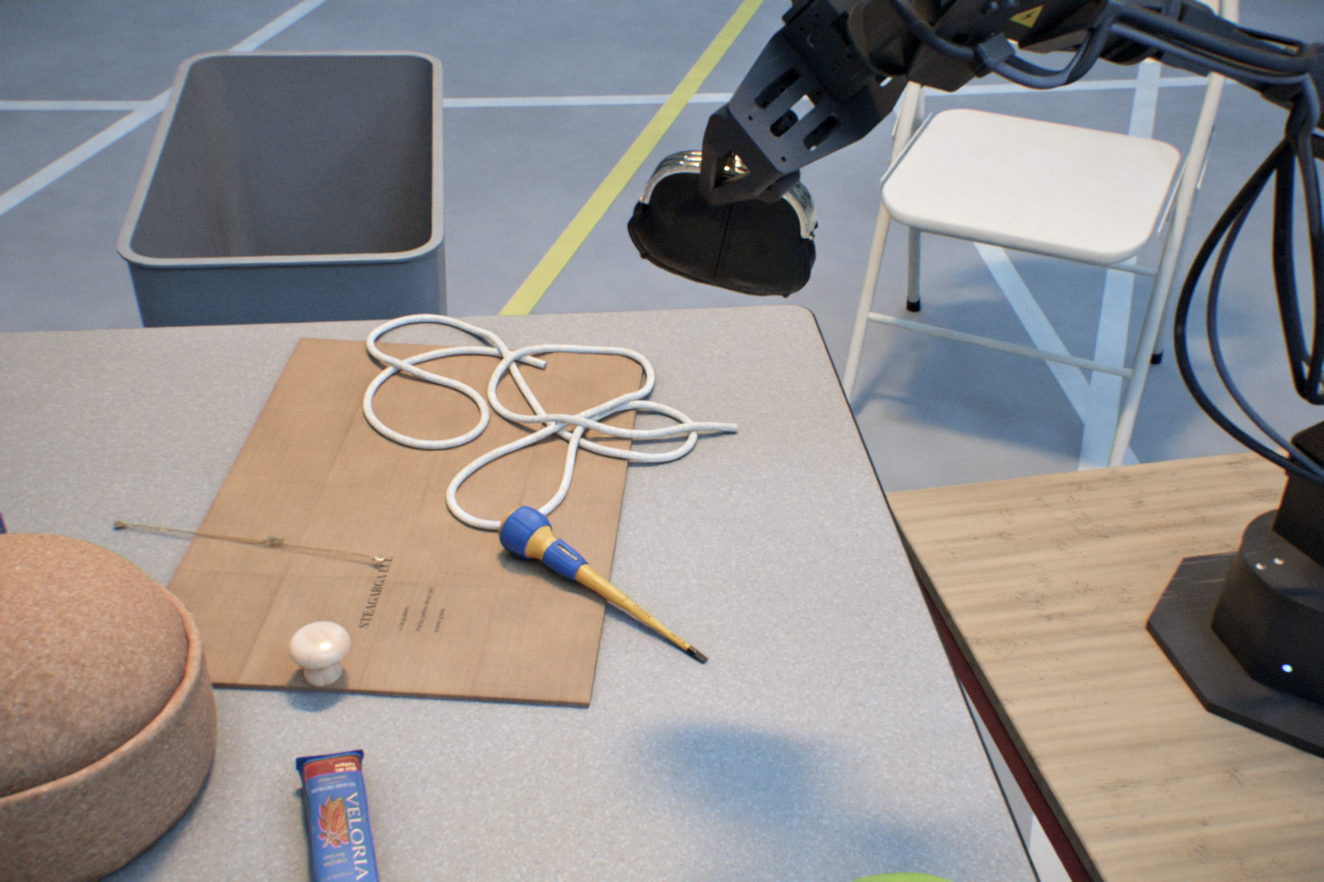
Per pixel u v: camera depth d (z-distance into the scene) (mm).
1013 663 1102
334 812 882
